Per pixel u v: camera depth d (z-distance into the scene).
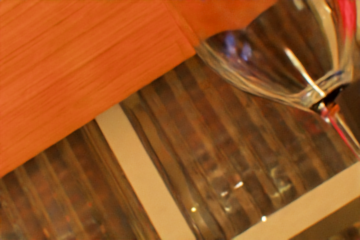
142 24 0.366
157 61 0.421
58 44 0.336
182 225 0.432
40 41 0.324
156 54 0.411
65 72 0.367
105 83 0.408
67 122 0.430
